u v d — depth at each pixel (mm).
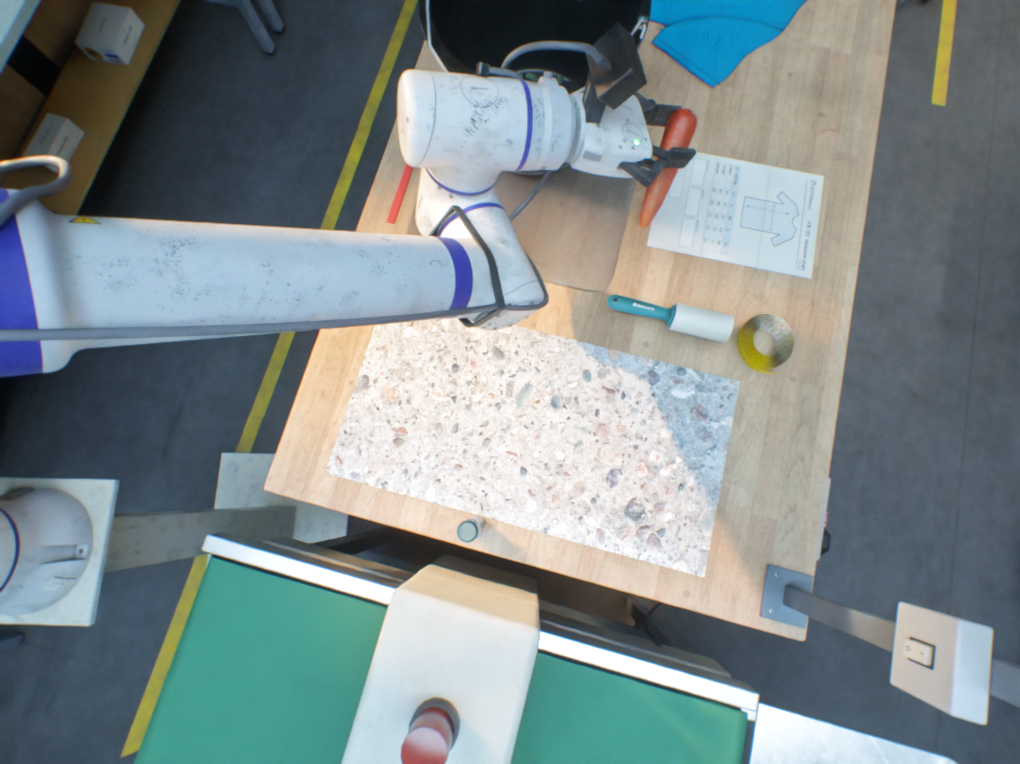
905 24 2108
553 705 883
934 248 1903
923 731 1575
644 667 897
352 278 499
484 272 619
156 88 2096
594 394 892
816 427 875
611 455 869
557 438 877
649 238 951
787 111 1003
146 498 1755
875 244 1909
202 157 2026
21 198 333
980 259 1891
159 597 1688
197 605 927
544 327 919
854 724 1582
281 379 1835
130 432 1803
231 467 1750
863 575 1671
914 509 1711
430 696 643
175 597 1687
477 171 626
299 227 1957
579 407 887
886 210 1937
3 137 1766
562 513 851
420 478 866
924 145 1992
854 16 1047
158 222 411
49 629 1672
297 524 1718
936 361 1814
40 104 1851
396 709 641
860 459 1748
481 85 575
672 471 863
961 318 1845
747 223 955
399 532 1720
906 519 1705
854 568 1676
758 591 823
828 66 1023
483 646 655
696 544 838
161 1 1881
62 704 1626
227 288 423
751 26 1041
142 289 382
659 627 1273
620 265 942
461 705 641
